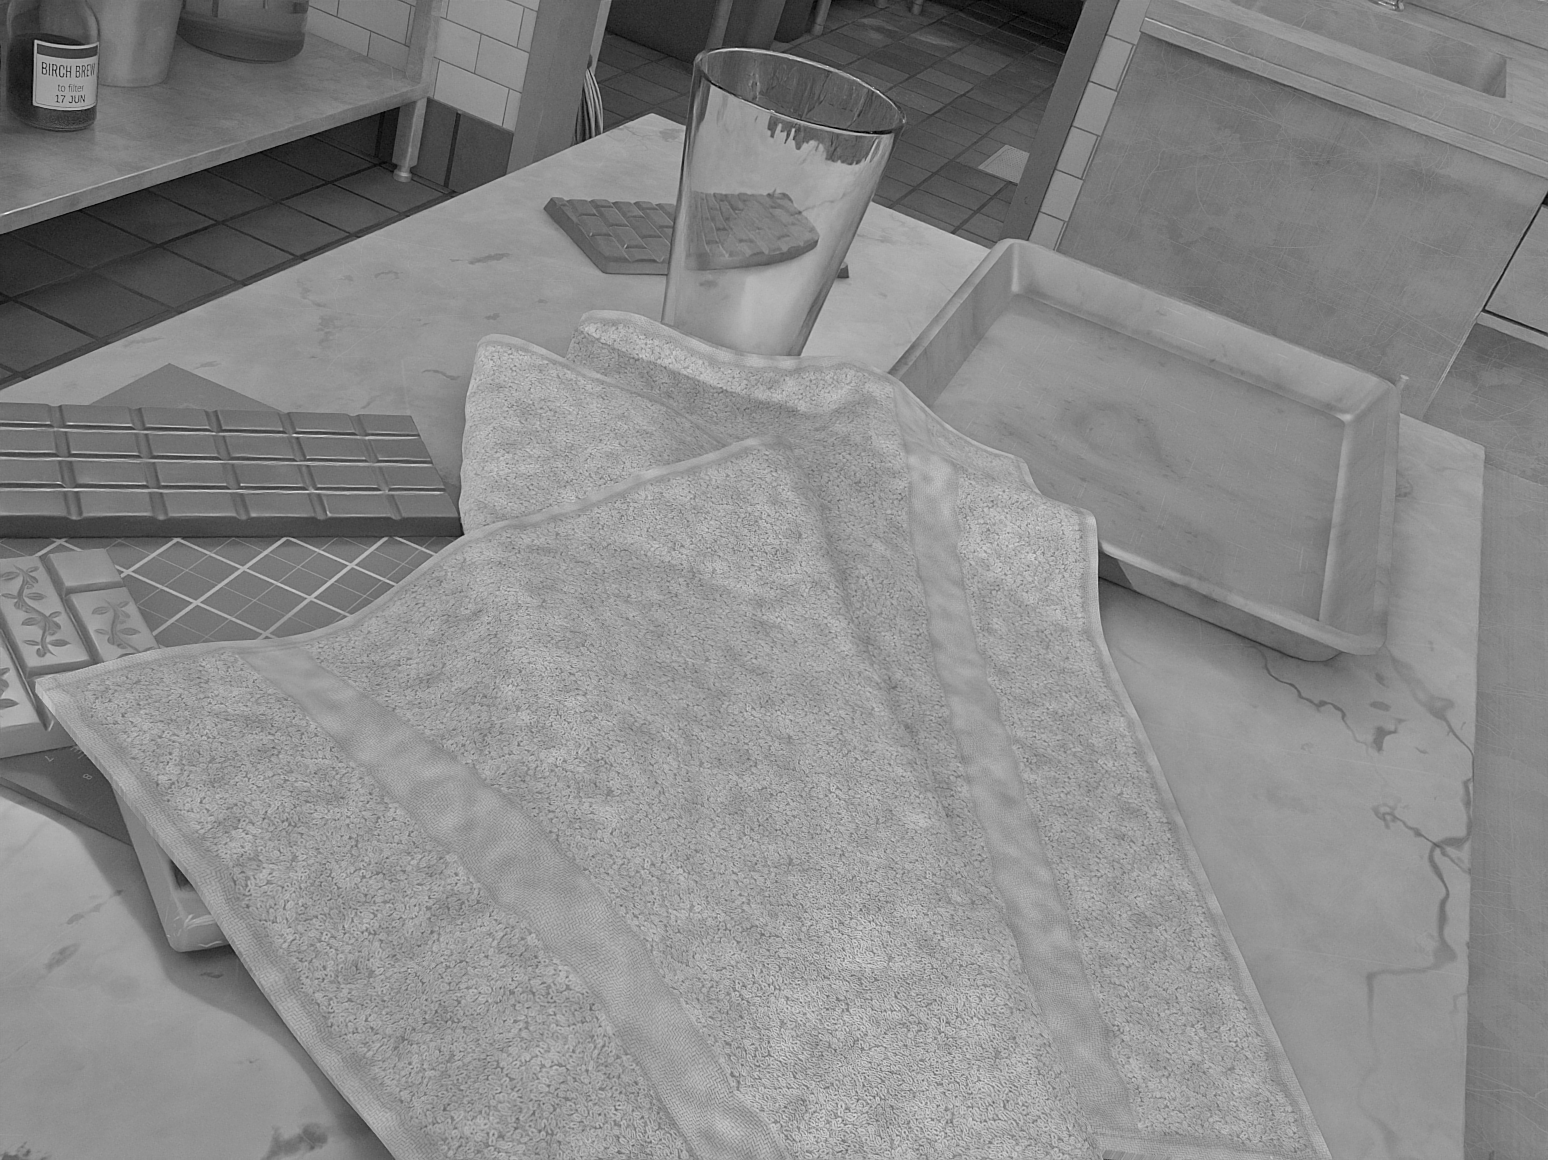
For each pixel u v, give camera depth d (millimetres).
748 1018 425
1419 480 902
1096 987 496
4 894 423
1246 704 661
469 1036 398
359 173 3259
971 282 898
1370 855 597
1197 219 2197
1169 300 961
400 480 611
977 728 590
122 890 434
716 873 457
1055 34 5977
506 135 3215
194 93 2837
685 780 478
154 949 421
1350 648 673
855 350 847
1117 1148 446
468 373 717
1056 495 767
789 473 636
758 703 525
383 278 771
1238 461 855
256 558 562
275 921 421
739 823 476
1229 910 549
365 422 638
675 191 967
